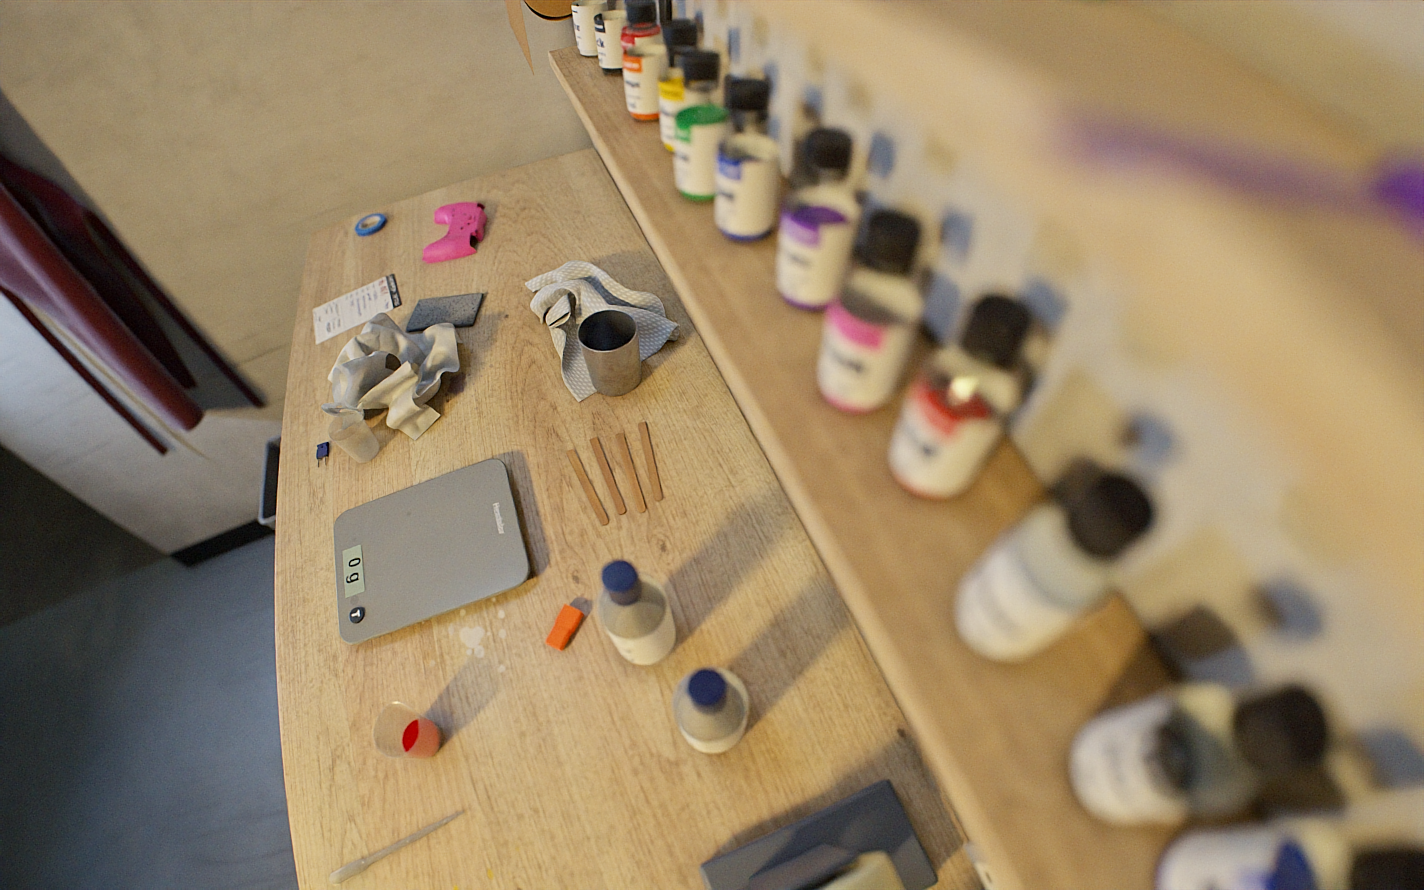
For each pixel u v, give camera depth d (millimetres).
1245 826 168
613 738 499
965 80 83
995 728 193
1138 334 178
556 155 1093
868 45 101
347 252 889
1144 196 63
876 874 296
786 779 484
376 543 574
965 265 252
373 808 449
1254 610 162
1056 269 203
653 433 681
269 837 1114
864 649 549
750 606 571
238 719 1261
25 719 1160
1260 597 159
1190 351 66
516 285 827
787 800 474
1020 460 256
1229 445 157
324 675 511
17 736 1129
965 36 84
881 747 499
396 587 549
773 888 315
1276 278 52
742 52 370
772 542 609
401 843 435
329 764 465
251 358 1111
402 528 585
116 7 518
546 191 975
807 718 513
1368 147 84
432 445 666
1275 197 61
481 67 886
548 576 581
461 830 446
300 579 565
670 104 363
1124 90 77
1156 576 203
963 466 219
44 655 1277
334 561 579
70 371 880
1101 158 57
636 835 454
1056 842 171
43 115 555
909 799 474
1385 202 63
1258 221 56
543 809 462
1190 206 58
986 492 247
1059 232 80
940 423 203
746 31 352
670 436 679
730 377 289
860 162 297
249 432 1255
